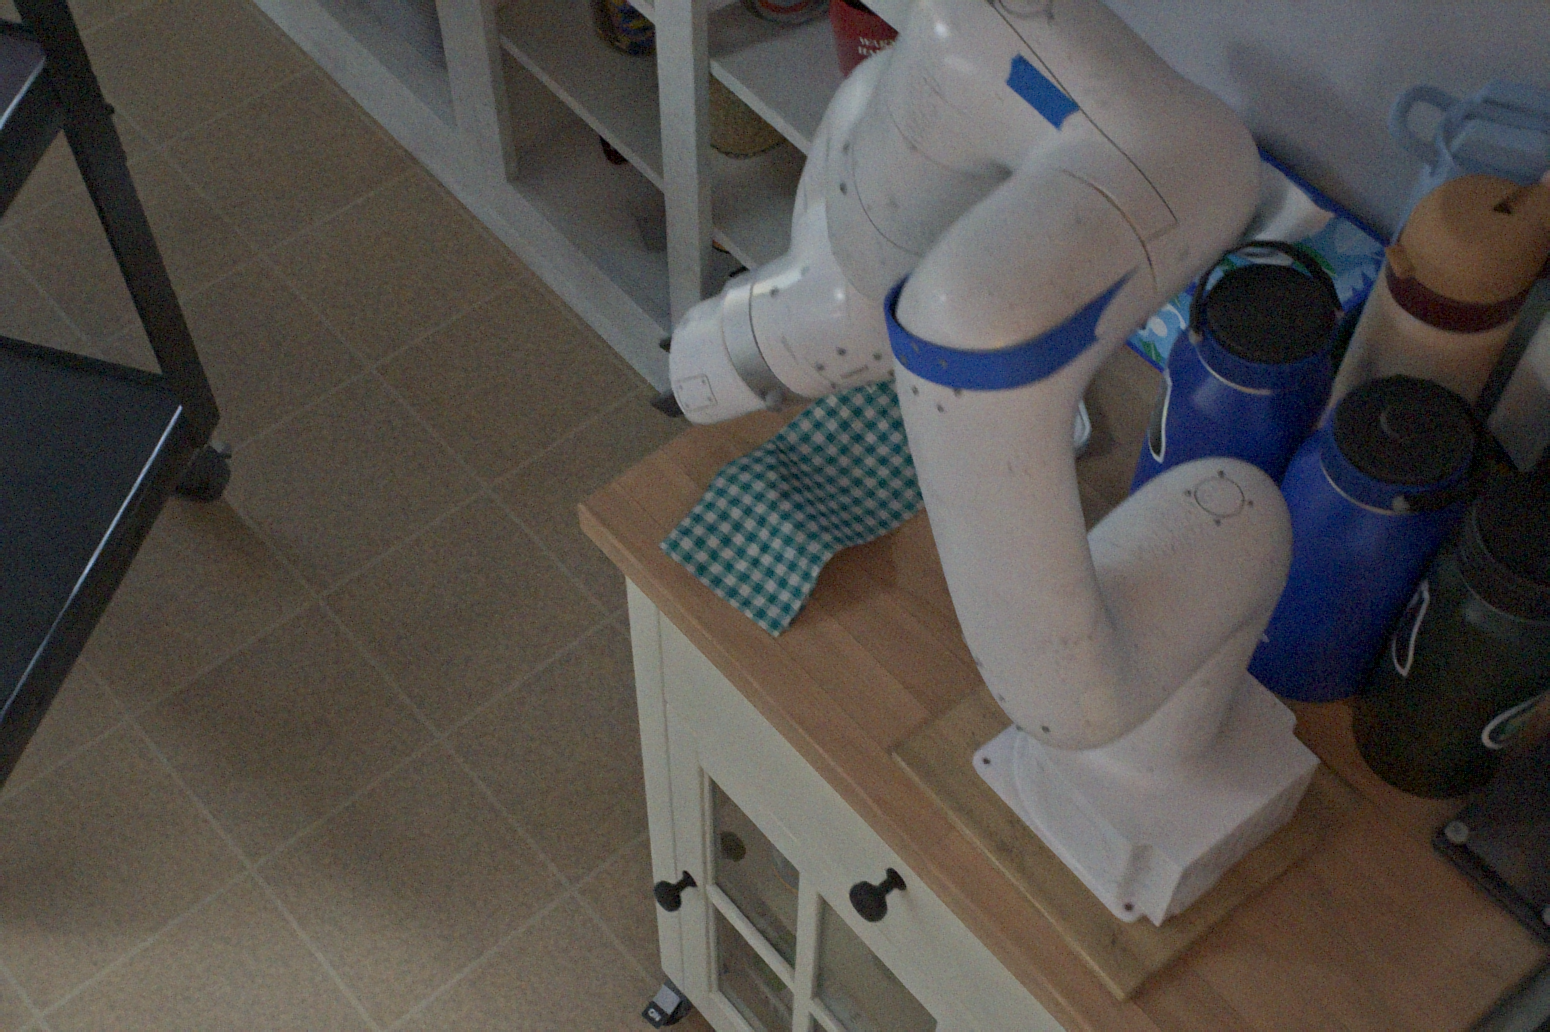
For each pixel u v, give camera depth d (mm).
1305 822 1161
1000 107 824
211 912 2059
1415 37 1202
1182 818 1078
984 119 832
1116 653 880
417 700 2189
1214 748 1095
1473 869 1132
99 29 2735
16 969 2028
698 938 1770
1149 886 1104
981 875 1152
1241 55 1319
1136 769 1085
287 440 2376
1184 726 1043
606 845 2098
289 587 2266
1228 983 1119
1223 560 926
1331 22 1245
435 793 2129
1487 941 1135
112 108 1840
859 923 1387
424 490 2339
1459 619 1043
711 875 1640
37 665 1981
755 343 1059
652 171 2135
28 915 2058
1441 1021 1110
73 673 2207
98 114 1825
